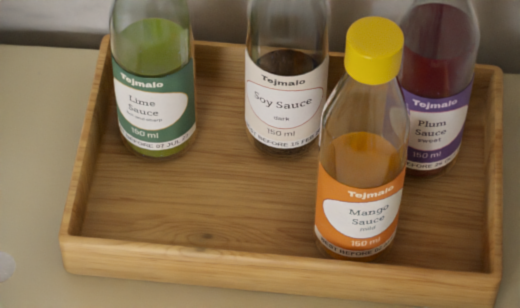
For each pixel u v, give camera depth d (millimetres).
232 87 925
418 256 850
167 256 820
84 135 866
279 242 855
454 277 810
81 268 840
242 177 883
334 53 906
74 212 835
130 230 859
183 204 871
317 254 850
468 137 903
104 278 847
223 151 895
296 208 870
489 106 897
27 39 984
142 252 819
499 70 900
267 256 816
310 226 862
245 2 940
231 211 868
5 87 932
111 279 847
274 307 836
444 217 867
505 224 873
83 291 842
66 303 837
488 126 892
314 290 833
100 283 845
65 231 824
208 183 880
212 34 967
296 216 866
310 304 838
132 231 859
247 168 887
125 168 886
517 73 978
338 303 838
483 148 897
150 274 837
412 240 857
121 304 837
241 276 829
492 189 847
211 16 953
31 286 843
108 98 915
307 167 888
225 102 918
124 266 833
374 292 828
